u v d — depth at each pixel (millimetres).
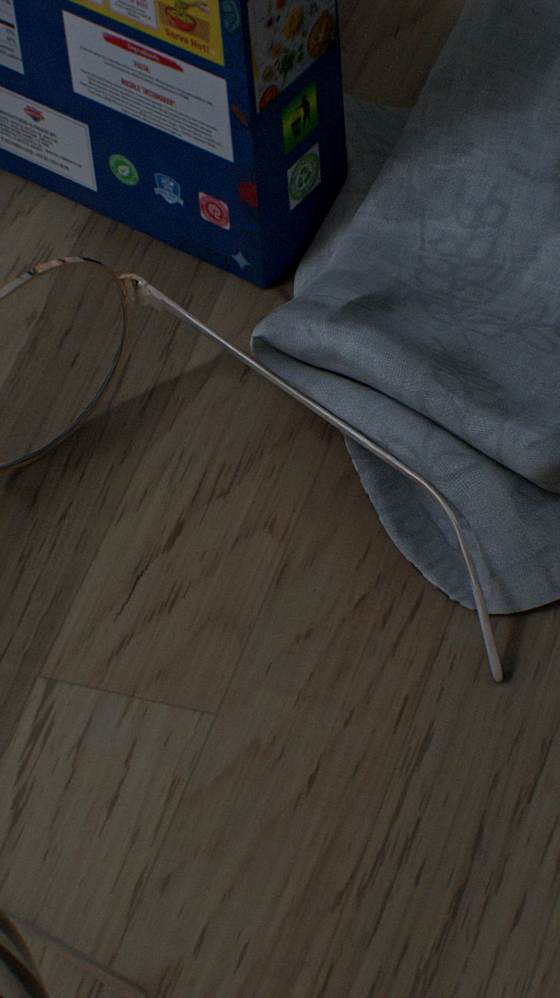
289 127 714
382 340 664
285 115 710
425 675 652
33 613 672
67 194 764
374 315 679
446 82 737
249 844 624
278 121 708
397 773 634
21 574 680
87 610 671
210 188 724
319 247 738
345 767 636
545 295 714
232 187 718
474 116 733
